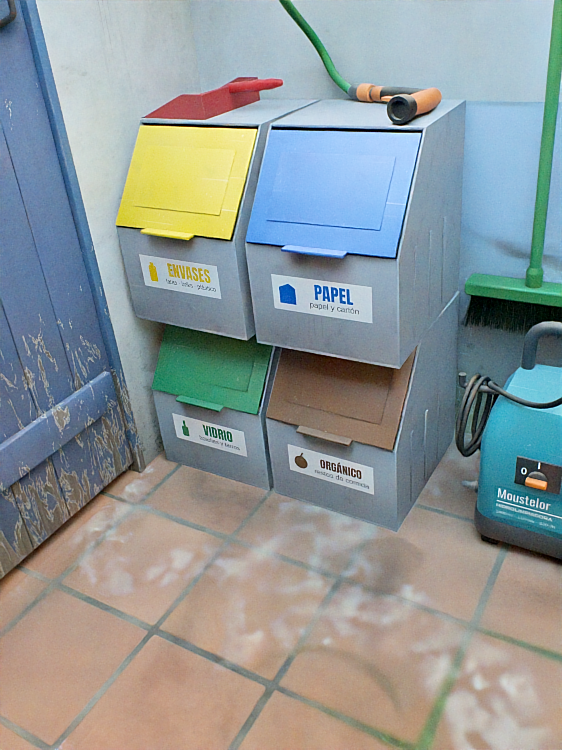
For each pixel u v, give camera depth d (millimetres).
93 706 1177
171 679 1209
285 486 1576
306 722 1119
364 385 1393
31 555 1503
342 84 1427
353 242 1188
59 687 1215
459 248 1475
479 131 1374
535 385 1296
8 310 1294
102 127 1400
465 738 1073
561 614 1251
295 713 1134
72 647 1286
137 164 1435
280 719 1127
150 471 1719
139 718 1151
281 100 1499
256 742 1097
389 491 1417
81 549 1505
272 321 1354
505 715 1098
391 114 1182
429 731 1086
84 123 1358
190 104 1385
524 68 1281
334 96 1490
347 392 1408
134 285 1509
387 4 1347
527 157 1352
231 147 1328
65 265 1393
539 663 1171
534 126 1319
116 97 1417
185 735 1118
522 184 1381
